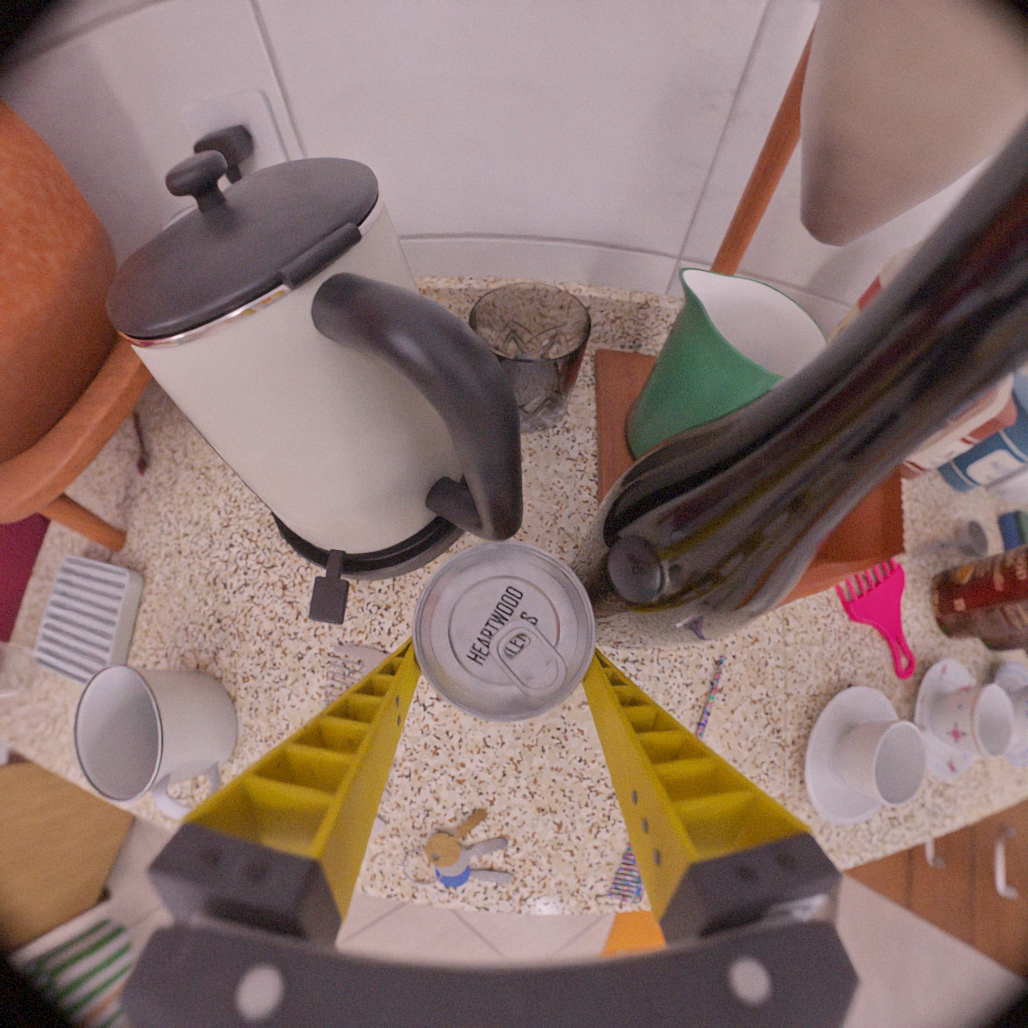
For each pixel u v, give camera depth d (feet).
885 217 0.319
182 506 0.933
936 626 0.877
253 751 0.709
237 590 0.856
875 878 1.967
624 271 0.992
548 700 0.483
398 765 0.734
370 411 0.515
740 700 0.811
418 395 0.594
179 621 0.808
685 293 0.643
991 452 0.881
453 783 0.727
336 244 0.312
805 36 0.375
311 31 0.414
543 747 0.768
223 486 0.965
